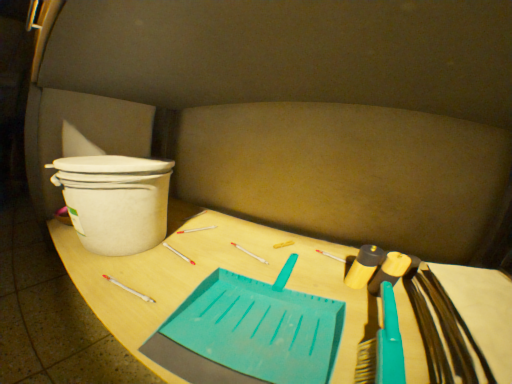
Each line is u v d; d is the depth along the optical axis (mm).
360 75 267
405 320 218
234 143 705
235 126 690
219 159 749
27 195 758
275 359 158
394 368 100
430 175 433
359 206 544
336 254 484
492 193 342
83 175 255
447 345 113
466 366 65
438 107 304
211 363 140
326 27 152
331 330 213
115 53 207
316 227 618
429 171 433
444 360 99
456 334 118
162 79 363
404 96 308
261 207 700
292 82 360
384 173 496
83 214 280
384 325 173
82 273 246
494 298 136
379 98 358
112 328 157
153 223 393
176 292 274
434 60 154
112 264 303
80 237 310
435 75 189
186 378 112
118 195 302
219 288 304
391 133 465
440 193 425
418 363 121
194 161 815
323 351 171
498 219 304
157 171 367
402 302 269
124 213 321
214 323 215
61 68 212
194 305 247
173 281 303
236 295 291
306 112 565
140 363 174
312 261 441
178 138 843
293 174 624
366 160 513
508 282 159
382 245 525
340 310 242
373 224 531
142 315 200
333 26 147
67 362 111
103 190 281
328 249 513
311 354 166
